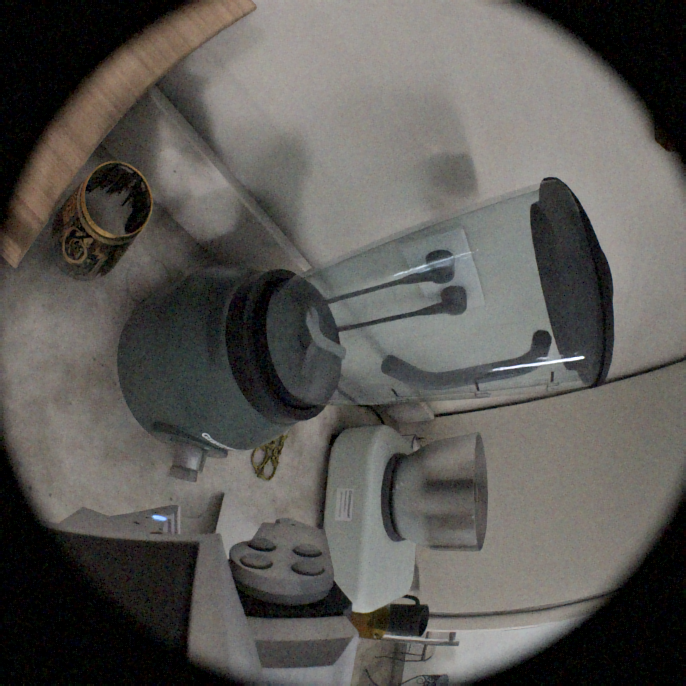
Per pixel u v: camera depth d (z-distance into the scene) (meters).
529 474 0.678
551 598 0.463
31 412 0.163
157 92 0.217
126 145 0.254
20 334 0.165
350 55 0.211
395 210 0.360
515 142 0.264
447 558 0.654
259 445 0.270
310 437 0.530
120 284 0.277
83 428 0.211
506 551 0.597
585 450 0.630
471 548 0.426
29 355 0.172
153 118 0.233
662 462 0.484
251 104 0.254
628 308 0.445
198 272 0.255
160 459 0.281
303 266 0.424
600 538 0.488
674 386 0.550
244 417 0.228
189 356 0.213
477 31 0.173
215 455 0.275
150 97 0.212
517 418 0.770
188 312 0.222
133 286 0.292
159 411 0.231
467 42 0.185
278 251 0.397
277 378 0.218
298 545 0.061
